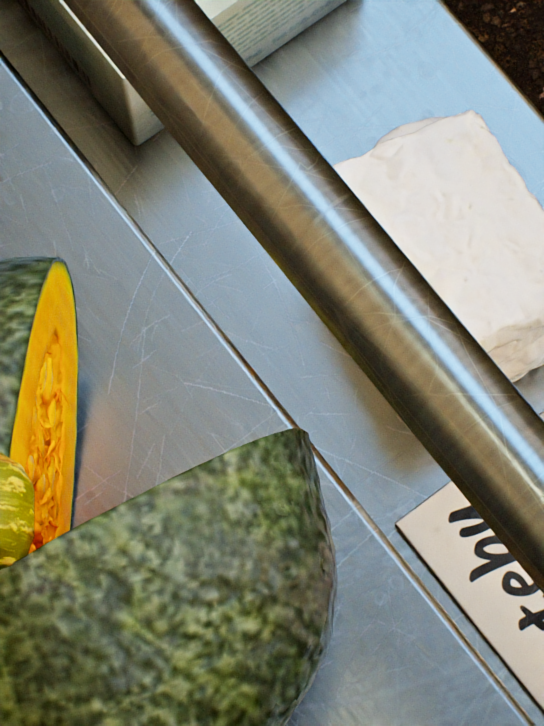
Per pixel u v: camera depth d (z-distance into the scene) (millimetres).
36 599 623
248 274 834
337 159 848
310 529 668
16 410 641
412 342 420
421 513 802
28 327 660
